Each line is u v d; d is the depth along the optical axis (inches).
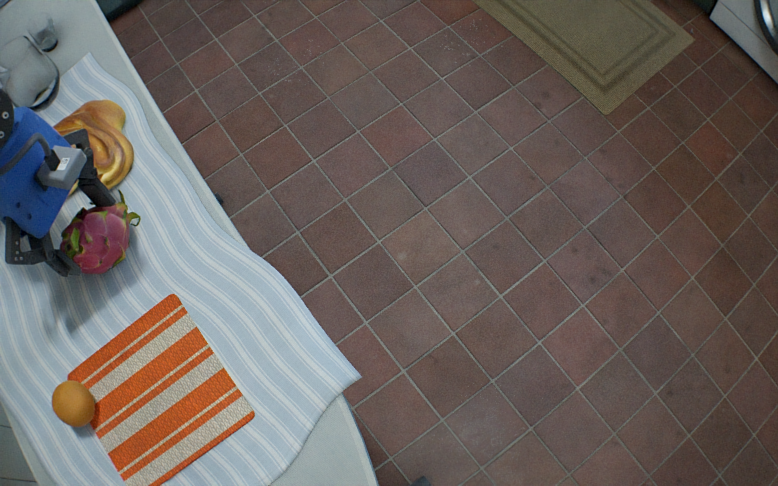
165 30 76.98
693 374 55.97
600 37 72.79
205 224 26.26
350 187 65.89
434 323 59.69
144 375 23.54
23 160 18.68
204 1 78.70
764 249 60.80
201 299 24.94
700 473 51.81
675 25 73.68
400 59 72.47
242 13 77.12
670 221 62.75
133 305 24.93
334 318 60.32
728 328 57.56
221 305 24.80
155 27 77.39
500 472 53.64
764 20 60.84
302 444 22.43
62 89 30.05
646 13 74.54
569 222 63.22
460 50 72.72
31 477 27.79
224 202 65.90
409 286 61.30
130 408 22.98
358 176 66.37
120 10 78.52
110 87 29.77
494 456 54.34
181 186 27.08
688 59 71.64
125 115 28.36
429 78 71.15
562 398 56.09
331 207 65.10
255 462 22.19
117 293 25.18
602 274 60.79
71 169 18.54
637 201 63.85
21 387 23.50
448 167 66.33
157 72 73.98
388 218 64.27
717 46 72.64
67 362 23.97
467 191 65.11
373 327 59.81
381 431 55.77
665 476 52.11
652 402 55.22
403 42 73.71
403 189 65.51
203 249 25.81
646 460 52.96
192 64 74.05
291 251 63.29
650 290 59.81
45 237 20.31
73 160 18.66
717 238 61.79
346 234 63.77
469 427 55.53
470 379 57.35
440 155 66.95
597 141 66.98
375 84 71.11
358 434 22.72
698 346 57.08
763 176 64.48
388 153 67.34
